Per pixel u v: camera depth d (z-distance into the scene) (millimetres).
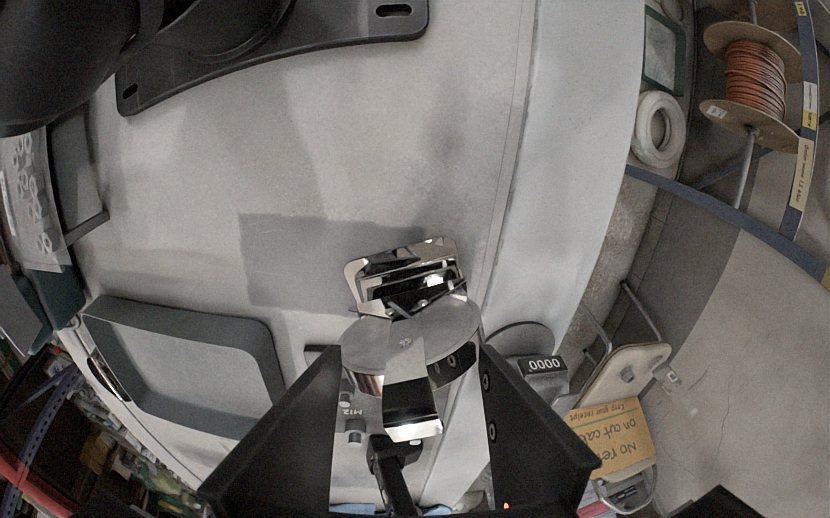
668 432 802
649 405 958
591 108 124
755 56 212
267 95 114
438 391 222
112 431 929
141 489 1266
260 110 117
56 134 78
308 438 62
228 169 130
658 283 1014
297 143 129
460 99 126
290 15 87
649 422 929
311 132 127
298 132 126
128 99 86
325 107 122
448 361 96
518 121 131
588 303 1280
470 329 107
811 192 250
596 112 125
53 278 103
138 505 1124
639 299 1131
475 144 138
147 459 1062
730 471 422
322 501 63
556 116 126
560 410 141
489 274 176
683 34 507
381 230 158
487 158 142
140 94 87
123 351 184
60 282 112
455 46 111
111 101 88
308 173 138
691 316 813
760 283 494
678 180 870
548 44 106
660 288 1000
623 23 95
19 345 56
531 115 126
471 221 160
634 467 733
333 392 89
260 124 121
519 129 133
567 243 166
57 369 665
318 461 66
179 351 190
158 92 91
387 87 120
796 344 313
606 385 871
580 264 175
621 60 108
